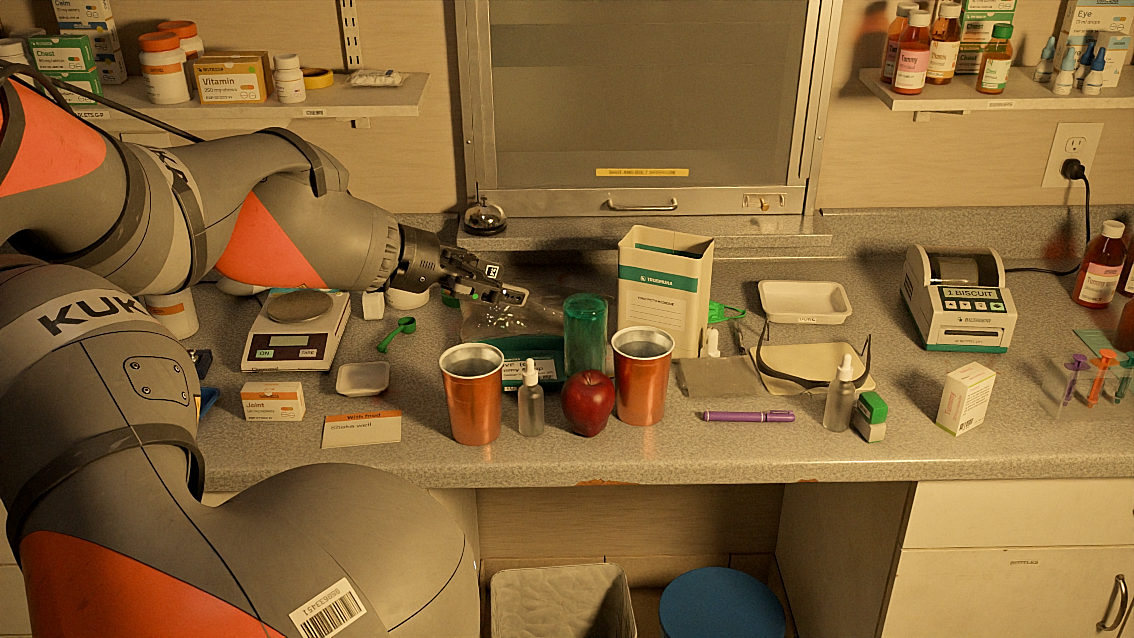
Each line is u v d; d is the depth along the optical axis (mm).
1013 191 1774
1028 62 1650
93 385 533
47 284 570
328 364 1470
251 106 1467
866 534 1558
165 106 1469
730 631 1826
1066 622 1492
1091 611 1480
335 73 1638
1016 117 1700
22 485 513
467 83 1617
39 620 477
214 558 475
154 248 781
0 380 534
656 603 2238
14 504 508
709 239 1464
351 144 1704
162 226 781
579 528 2186
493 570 2237
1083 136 1716
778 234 1686
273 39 1607
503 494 2130
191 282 844
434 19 1595
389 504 531
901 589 1448
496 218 1679
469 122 1652
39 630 476
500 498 2135
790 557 2073
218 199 841
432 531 536
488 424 1303
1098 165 1750
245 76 1460
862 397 1314
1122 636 1511
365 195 1755
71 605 465
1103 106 1486
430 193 1755
